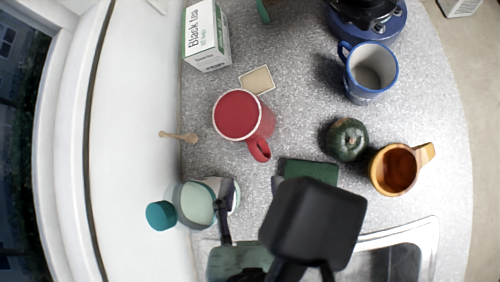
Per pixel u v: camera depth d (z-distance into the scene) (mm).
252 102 302
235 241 333
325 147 344
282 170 353
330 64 382
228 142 396
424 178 272
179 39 508
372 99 294
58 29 237
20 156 1545
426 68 321
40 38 2201
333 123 326
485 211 669
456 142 266
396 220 266
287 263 50
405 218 262
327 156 338
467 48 1018
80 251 136
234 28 469
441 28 1123
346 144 292
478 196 735
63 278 114
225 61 426
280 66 410
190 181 278
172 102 442
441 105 295
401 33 354
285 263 50
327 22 398
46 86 204
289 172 321
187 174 402
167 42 455
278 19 442
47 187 168
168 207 206
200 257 340
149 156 338
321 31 406
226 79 436
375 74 345
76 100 198
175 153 414
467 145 255
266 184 353
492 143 792
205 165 396
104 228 196
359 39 336
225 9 496
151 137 355
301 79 390
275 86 401
